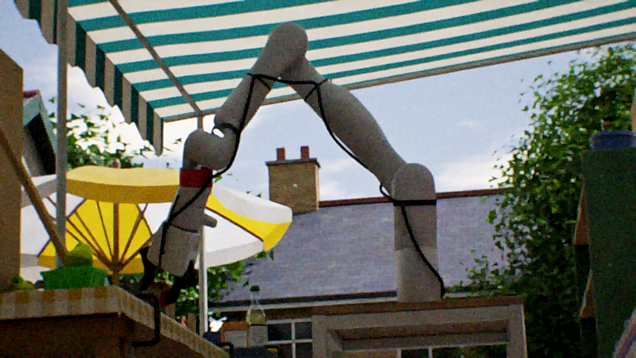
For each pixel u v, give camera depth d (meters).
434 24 5.335
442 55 5.789
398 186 2.940
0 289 2.939
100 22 5.013
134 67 5.492
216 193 7.313
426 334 3.062
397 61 5.773
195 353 3.271
